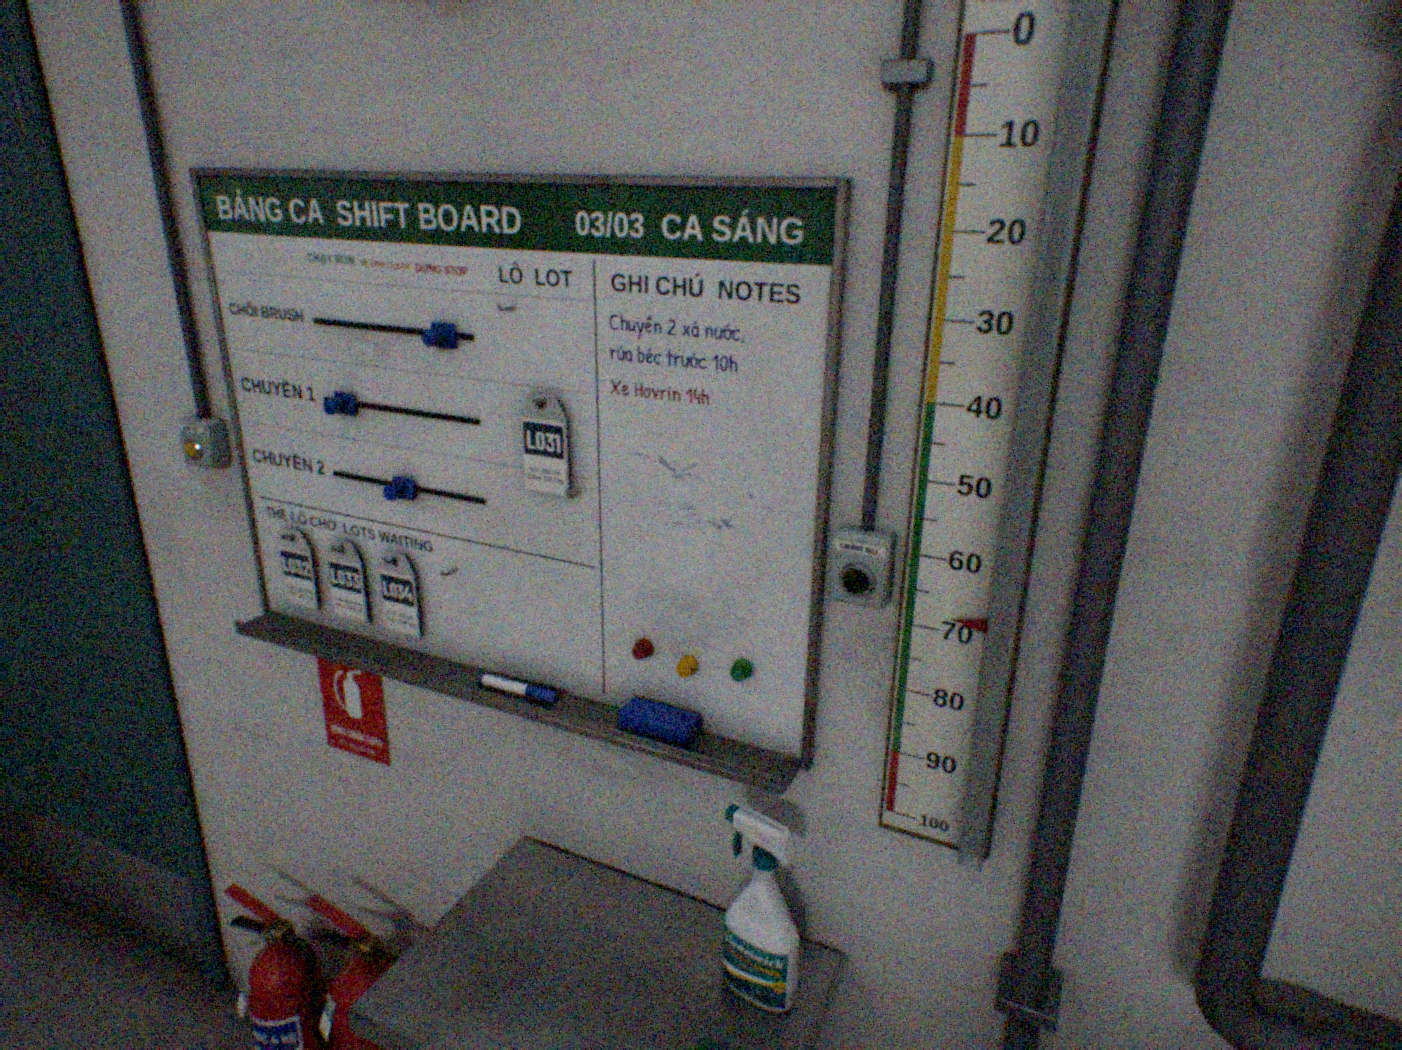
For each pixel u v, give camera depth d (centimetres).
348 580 151.1
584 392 121.8
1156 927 111.0
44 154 152.7
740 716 126.6
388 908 178.7
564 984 126.0
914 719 114.8
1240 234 86.6
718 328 110.7
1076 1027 119.9
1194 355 91.1
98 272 159.1
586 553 129.8
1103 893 112.6
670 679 130.0
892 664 115.7
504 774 153.1
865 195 100.1
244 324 145.6
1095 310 93.7
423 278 127.7
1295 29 80.7
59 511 185.6
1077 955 116.7
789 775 120.7
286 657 169.1
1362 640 92.4
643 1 104.3
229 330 147.5
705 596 123.2
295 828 184.3
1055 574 103.4
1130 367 86.8
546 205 115.8
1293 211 84.4
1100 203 90.7
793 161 102.3
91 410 168.9
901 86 93.5
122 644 190.4
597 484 125.4
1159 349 86.0
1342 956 102.6
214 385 155.2
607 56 108.1
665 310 113.0
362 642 153.9
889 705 117.6
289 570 156.8
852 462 109.9
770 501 114.6
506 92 115.2
